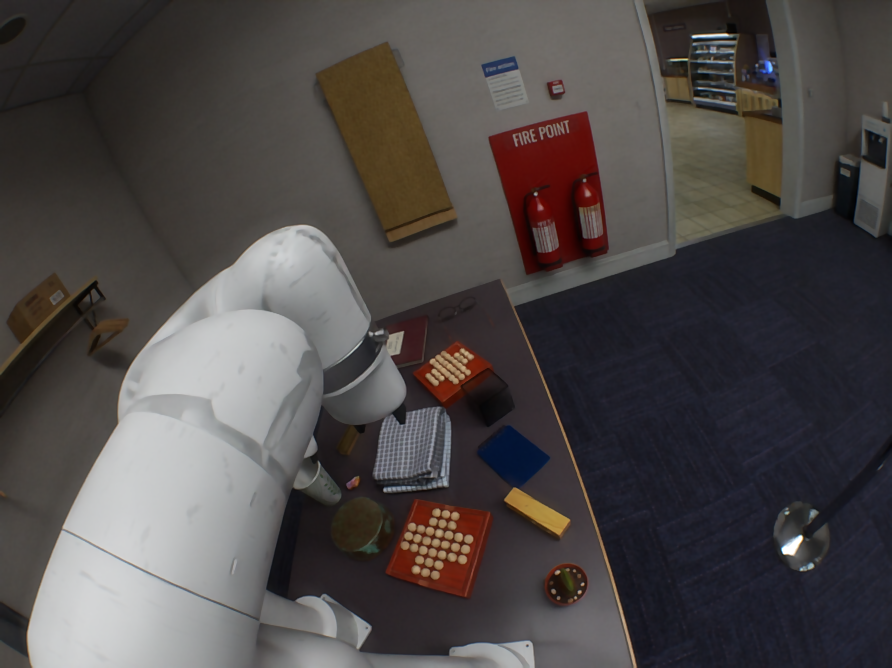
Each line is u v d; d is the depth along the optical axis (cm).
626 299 219.7
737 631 67.4
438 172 190.0
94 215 146.8
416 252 231.2
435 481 66.4
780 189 218.5
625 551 111.8
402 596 51.9
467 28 145.7
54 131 106.4
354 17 137.8
